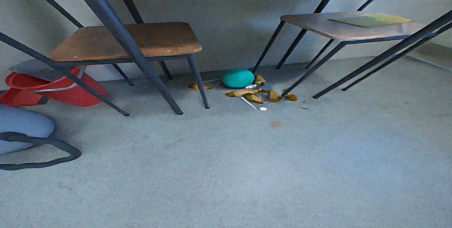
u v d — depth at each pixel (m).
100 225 0.423
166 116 0.717
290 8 0.641
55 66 0.354
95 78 0.904
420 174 0.511
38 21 0.541
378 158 0.554
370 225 0.415
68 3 0.500
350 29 0.450
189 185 0.495
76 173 0.528
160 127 0.670
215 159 0.559
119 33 0.253
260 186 0.490
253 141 0.612
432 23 0.363
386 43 0.999
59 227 0.420
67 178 0.516
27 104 0.767
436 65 1.024
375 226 0.413
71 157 0.530
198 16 0.614
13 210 0.451
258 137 0.626
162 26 0.494
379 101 0.774
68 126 0.681
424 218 0.425
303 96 0.810
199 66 0.941
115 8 0.537
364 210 0.440
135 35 0.436
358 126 0.660
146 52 0.353
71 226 0.422
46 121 0.595
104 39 0.417
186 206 0.453
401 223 0.417
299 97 0.804
